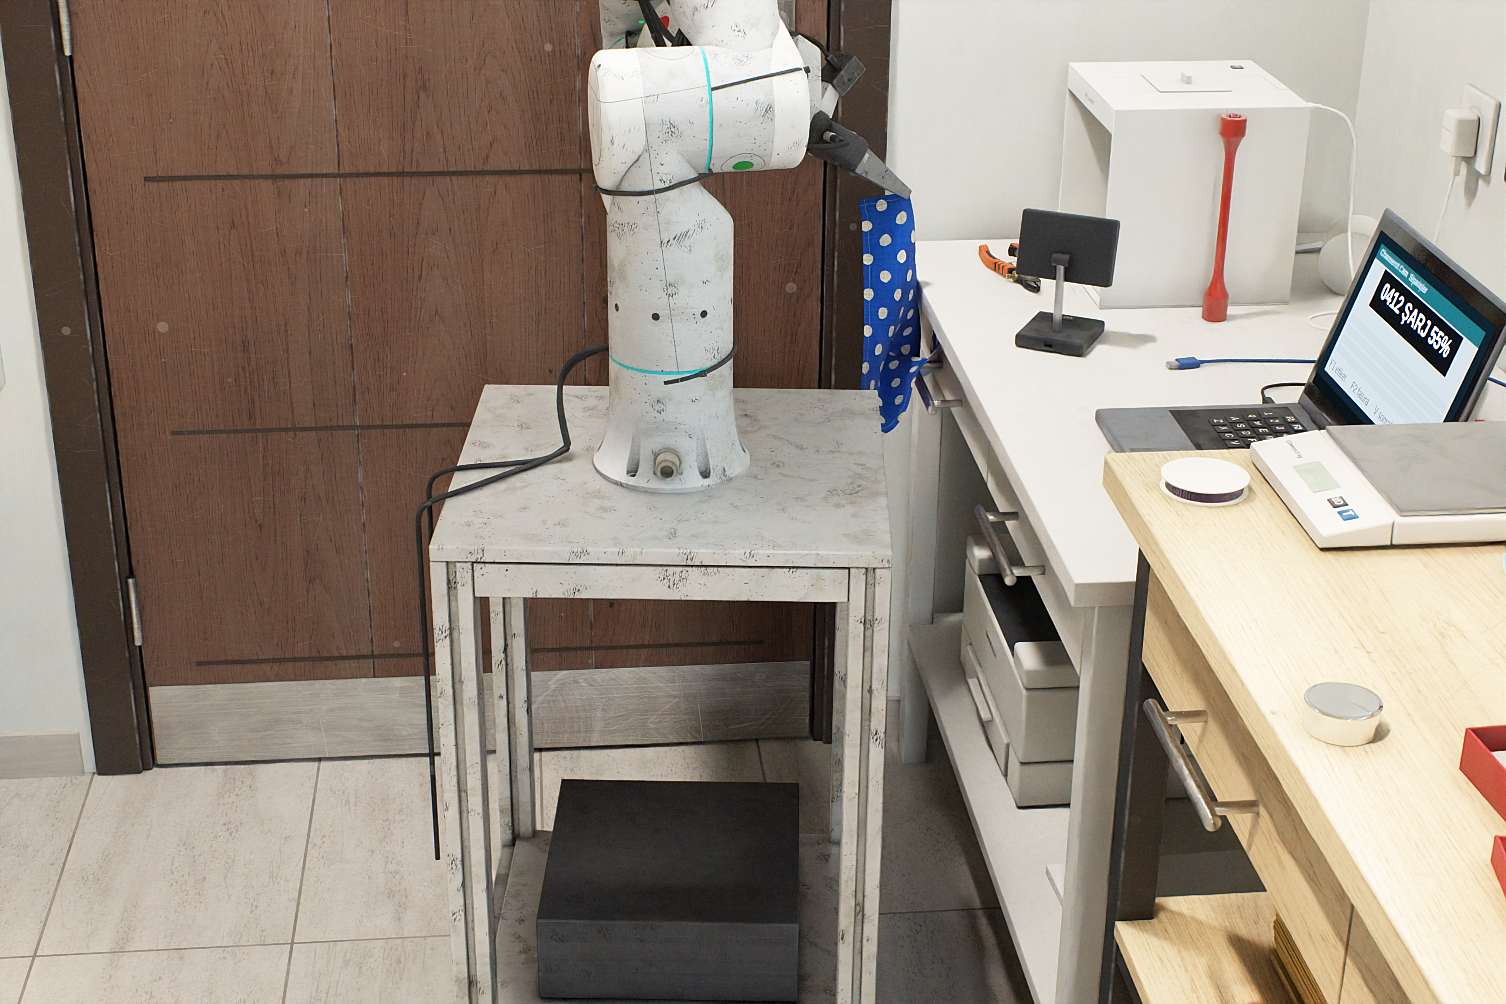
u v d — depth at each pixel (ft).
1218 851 8.253
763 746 10.405
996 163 9.380
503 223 9.279
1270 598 5.269
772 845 8.151
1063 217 8.125
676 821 8.292
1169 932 6.449
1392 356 7.031
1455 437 5.921
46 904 9.190
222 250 9.207
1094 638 6.592
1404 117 8.929
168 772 10.145
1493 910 4.109
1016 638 8.735
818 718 10.398
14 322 9.242
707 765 10.245
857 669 7.034
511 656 8.477
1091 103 8.633
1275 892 5.047
